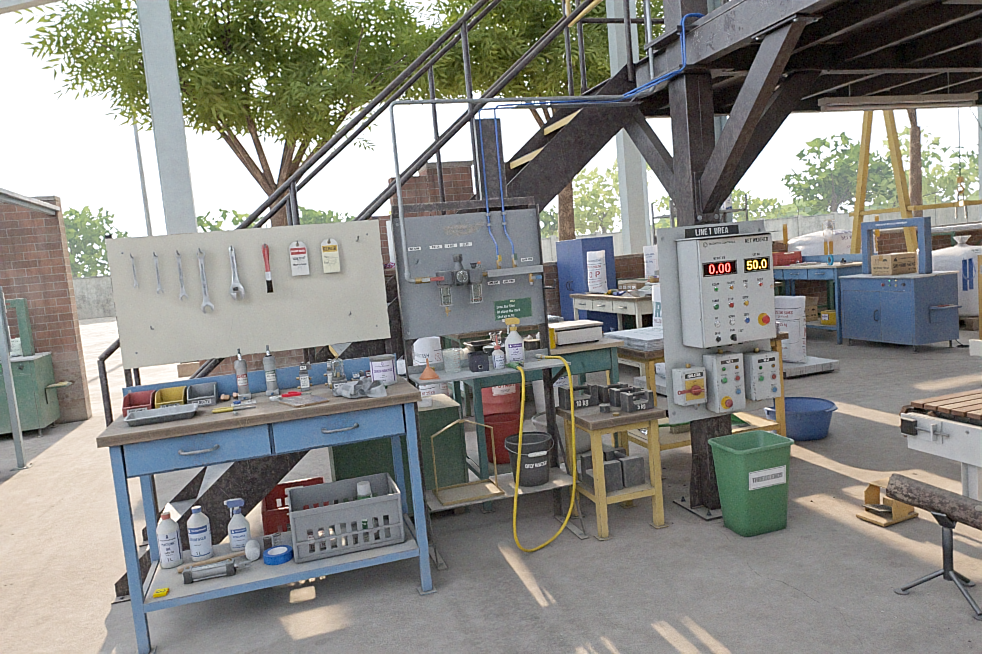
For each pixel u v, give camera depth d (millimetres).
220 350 3179
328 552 2965
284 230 3223
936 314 7338
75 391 7789
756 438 3489
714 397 3417
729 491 3316
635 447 4878
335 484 3279
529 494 4121
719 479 3378
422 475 3510
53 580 3497
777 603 2667
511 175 4377
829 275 8373
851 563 2929
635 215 12809
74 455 6173
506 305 3571
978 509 2457
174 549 3010
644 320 9756
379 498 3006
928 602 2579
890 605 2582
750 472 3220
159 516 3923
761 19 2841
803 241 9811
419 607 2887
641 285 7816
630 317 9021
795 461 4280
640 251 12887
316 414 2799
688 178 3448
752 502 3247
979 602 2549
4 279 7522
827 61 3779
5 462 6144
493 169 3502
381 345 3494
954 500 2520
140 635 2693
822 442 4608
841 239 9457
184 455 2695
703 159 3439
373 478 3328
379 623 2786
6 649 2848
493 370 3347
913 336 7318
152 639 2822
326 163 4064
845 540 3147
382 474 3339
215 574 2863
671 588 2855
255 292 3205
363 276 3340
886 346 7926
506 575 3104
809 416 4609
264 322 3225
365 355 3474
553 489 3720
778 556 3051
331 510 2951
